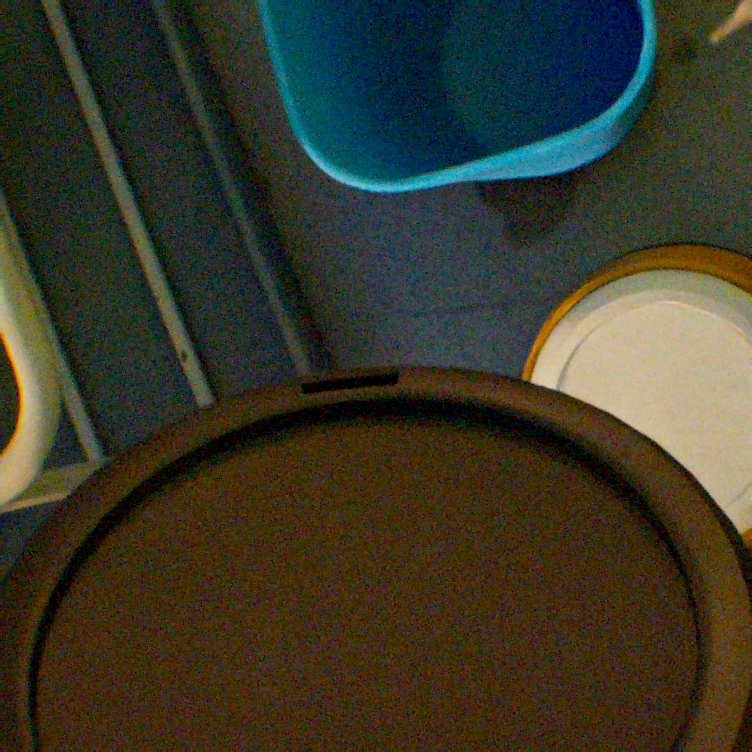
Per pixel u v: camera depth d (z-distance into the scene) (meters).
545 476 0.138
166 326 0.399
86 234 0.401
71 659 0.126
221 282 0.397
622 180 0.388
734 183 0.385
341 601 0.130
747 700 0.120
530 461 0.139
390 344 0.397
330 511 0.136
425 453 0.140
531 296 0.392
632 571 0.131
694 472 0.281
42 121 0.401
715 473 0.281
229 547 0.134
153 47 0.396
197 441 0.139
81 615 0.129
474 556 0.132
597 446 0.137
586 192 0.389
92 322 0.402
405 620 0.128
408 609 0.129
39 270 0.403
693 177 0.386
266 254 0.378
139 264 0.399
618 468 0.136
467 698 0.123
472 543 0.133
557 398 0.141
